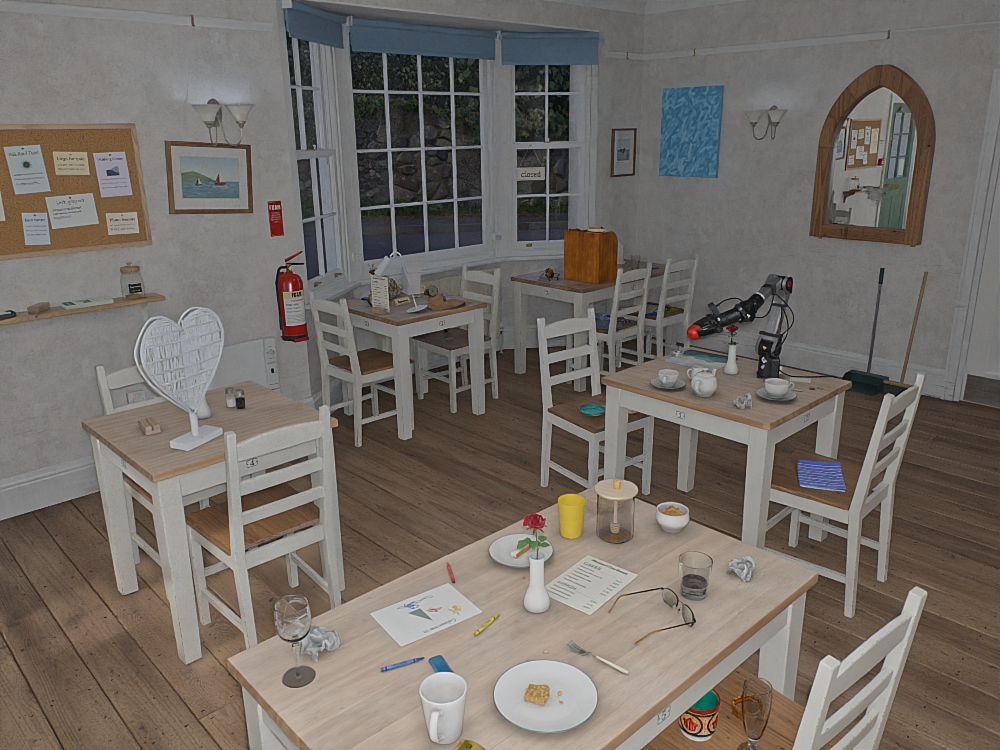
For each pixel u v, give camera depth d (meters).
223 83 4.132
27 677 2.705
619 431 3.439
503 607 1.784
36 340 3.771
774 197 5.864
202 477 2.652
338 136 5.118
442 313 4.681
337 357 4.829
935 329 5.237
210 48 4.050
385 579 3.262
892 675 1.626
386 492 4.045
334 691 1.525
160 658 2.792
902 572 3.256
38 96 3.570
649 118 6.513
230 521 2.553
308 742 1.399
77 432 3.987
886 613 2.985
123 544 3.113
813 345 5.879
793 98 5.603
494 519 3.749
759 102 5.793
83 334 3.911
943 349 5.227
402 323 4.489
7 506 3.813
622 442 3.475
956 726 2.422
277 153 4.420
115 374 3.214
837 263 5.624
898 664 1.611
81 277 3.851
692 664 1.586
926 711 2.486
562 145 6.241
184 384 2.695
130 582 3.169
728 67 5.911
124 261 3.974
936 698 2.541
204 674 2.706
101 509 3.906
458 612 1.767
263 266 4.502
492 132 6.071
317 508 2.901
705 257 6.405
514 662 1.600
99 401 4.030
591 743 1.387
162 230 4.071
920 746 2.347
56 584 3.261
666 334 6.204
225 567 2.988
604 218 6.517
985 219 4.887
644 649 1.634
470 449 4.570
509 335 6.593
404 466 4.352
